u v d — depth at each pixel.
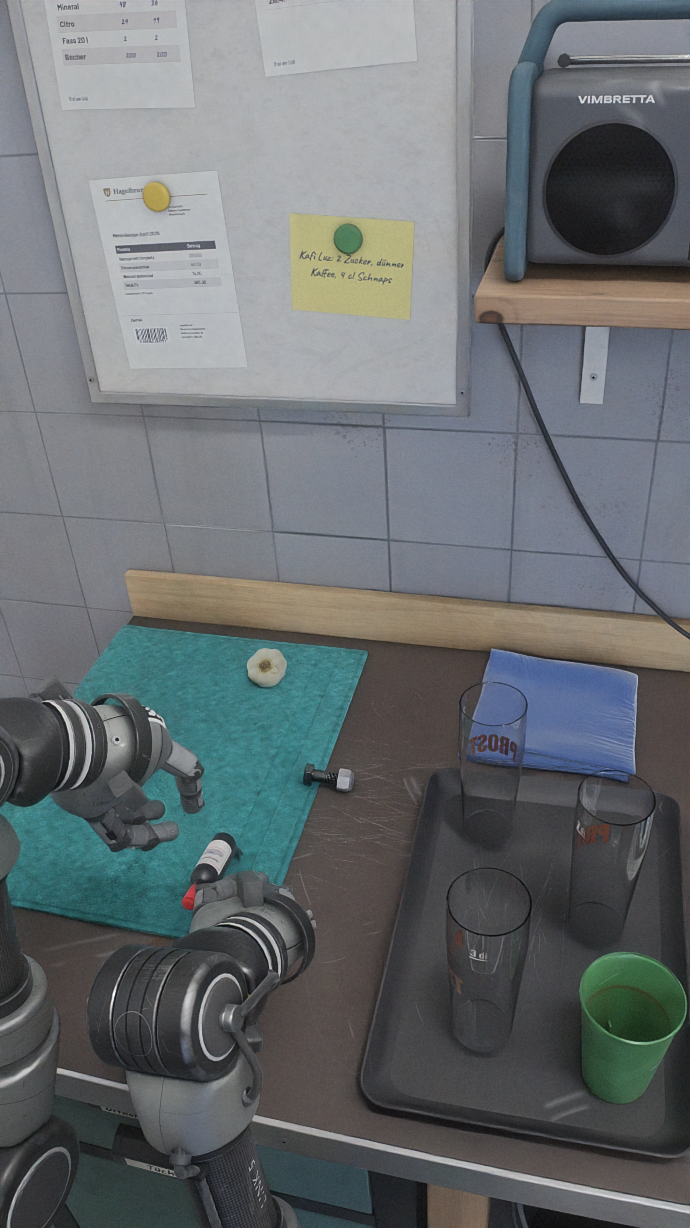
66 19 0.882
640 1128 0.698
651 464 1.021
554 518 1.089
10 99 0.956
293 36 0.845
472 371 1.010
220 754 1.070
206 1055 0.521
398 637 1.223
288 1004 0.810
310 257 0.964
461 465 1.079
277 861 0.937
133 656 1.233
